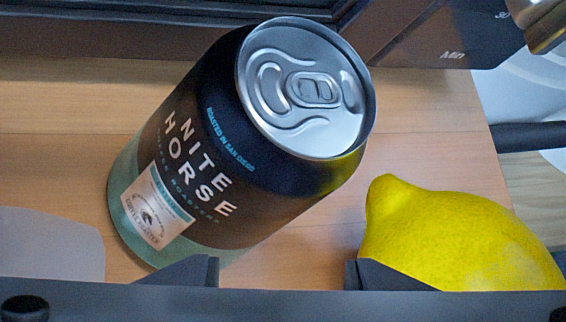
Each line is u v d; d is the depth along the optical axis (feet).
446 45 1.335
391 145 1.377
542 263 1.074
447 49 1.348
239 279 1.159
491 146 1.465
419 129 1.416
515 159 3.237
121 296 0.395
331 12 1.204
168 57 1.181
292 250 1.214
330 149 0.903
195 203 0.959
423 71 1.482
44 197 1.102
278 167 0.884
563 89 2.103
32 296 0.377
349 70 0.965
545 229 3.133
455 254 1.052
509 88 2.143
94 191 1.135
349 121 0.930
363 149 0.951
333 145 0.907
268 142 0.874
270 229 0.988
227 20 1.147
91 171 1.147
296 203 0.919
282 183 0.892
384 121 1.394
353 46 1.259
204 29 1.136
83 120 1.179
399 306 0.393
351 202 1.294
